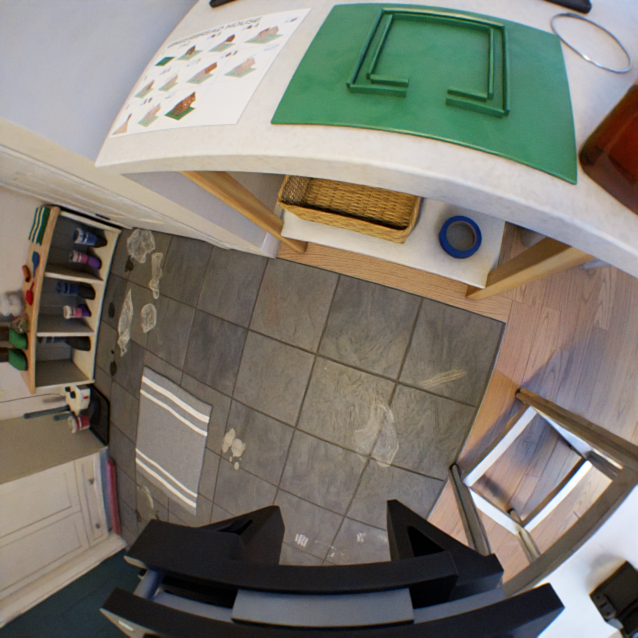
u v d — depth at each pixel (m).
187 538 0.054
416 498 0.851
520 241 0.793
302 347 0.983
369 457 0.906
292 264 1.005
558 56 0.123
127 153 0.251
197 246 1.134
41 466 0.844
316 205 0.748
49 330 1.019
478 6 0.145
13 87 0.128
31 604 0.459
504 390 0.793
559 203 0.136
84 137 0.269
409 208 0.680
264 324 1.026
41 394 1.199
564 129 0.129
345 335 0.944
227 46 0.219
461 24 0.144
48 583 0.638
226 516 1.059
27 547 0.624
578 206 0.131
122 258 1.296
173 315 1.156
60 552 0.836
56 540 0.831
